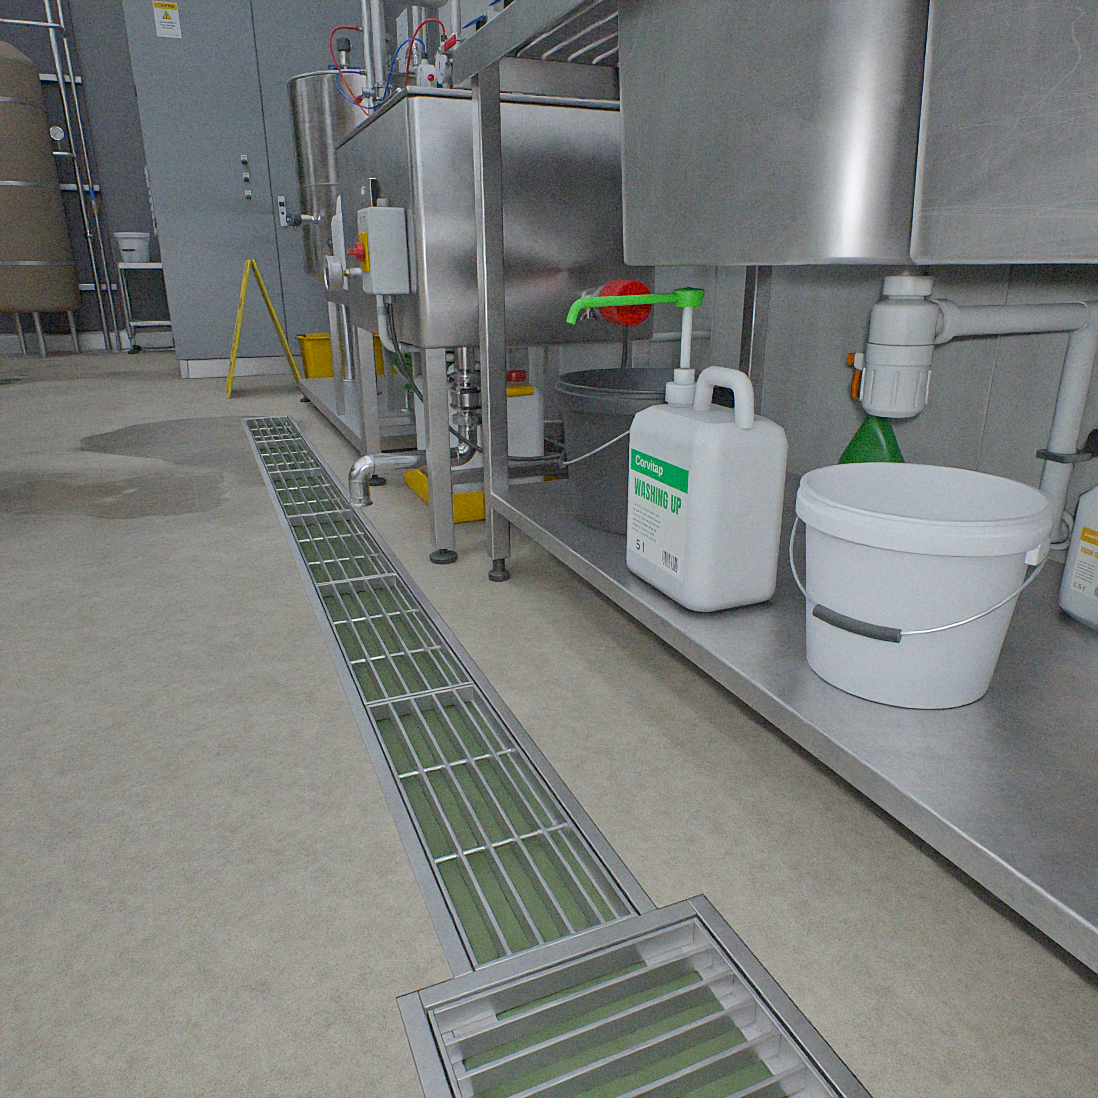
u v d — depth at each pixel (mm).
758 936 737
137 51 3968
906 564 710
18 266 5340
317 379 3670
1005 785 650
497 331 1422
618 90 1423
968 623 724
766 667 843
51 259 5436
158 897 785
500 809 914
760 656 867
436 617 1412
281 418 3339
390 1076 611
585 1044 654
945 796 637
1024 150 508
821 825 883
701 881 803
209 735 1058
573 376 1364
